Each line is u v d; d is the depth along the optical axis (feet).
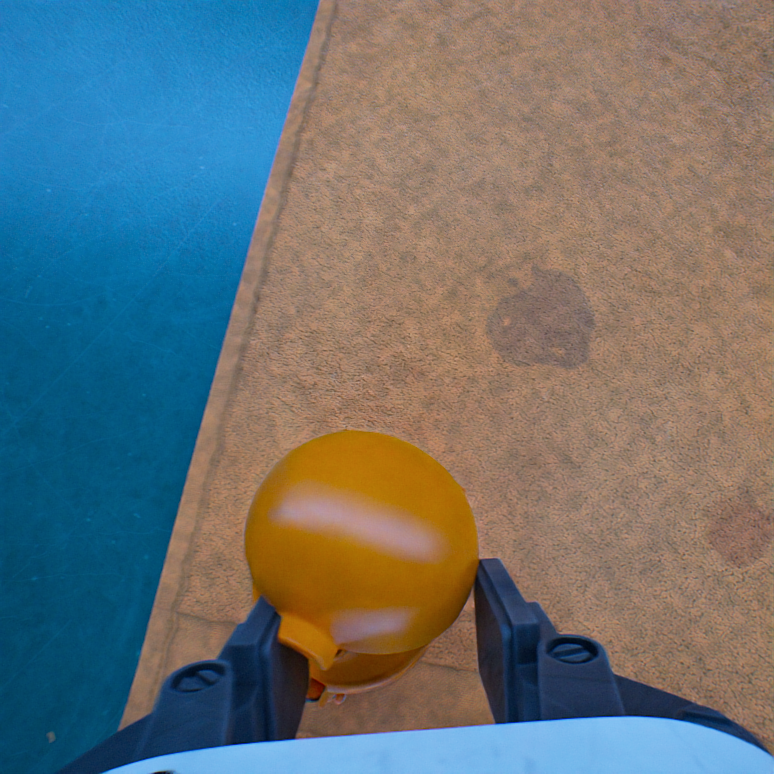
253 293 0.757
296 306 0.749
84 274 0.783
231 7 0.916
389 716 0.608
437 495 0.405
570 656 0.292
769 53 0.837
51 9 0.913
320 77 0.858
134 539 0.678
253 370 0.726
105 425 0.719
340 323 0.739
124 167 0.833
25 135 0.853
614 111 0.822
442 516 0.392
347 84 0.852
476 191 0.788
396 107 0.835
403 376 0.716
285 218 0.788
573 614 0.631
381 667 0.496
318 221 0.783
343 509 0.366
